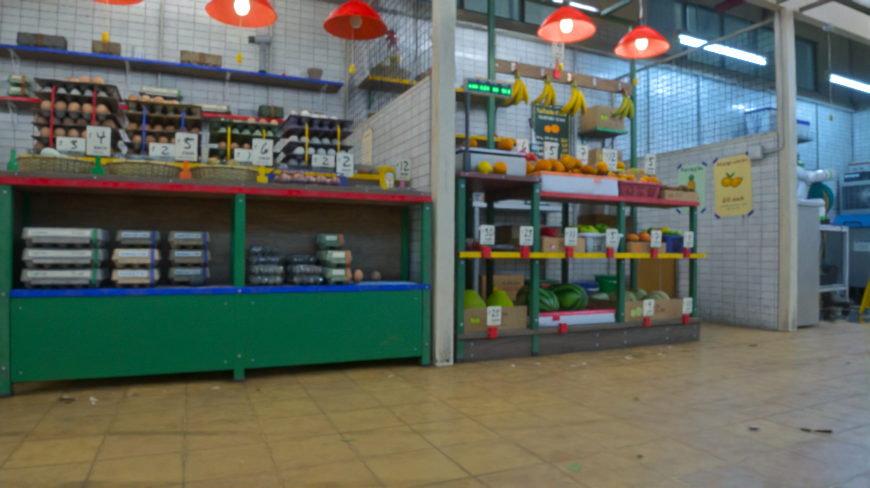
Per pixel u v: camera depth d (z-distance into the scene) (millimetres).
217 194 2113
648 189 3012
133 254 1932
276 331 2119
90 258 1874
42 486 1097
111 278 1907
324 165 2481
